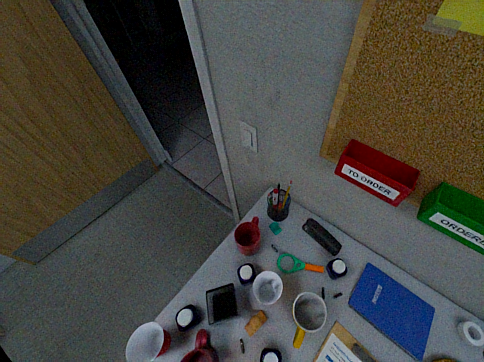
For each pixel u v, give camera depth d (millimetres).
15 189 1246
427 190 474
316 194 769
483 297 607
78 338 1312
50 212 1451
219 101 755
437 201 411
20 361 1230
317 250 772
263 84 583
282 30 453
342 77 427
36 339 1301
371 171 453
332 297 687
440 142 395
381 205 611
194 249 1631
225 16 515
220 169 2074
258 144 784
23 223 1358
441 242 568
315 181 723
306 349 611
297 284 706
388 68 368
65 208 1515
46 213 1434
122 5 3134
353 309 661
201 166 2087
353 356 603
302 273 726
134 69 3037
